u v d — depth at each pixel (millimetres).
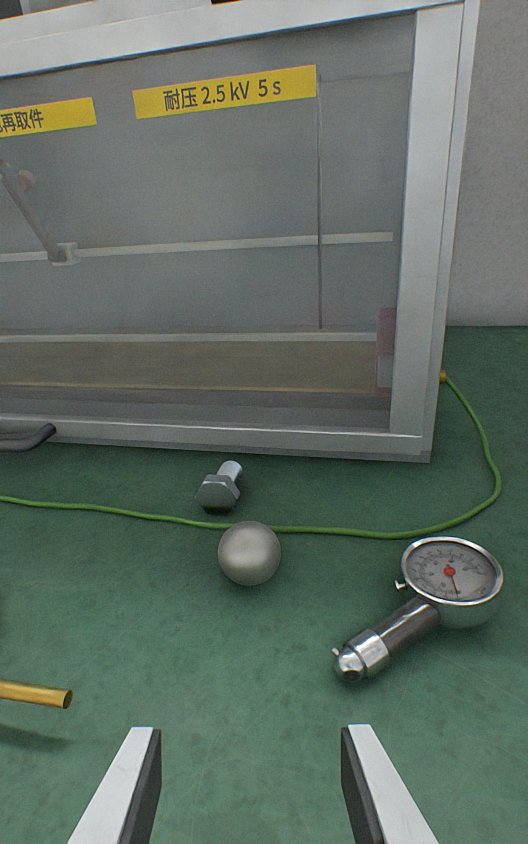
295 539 329
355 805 101
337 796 191
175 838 183
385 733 211
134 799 96
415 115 275
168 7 289
